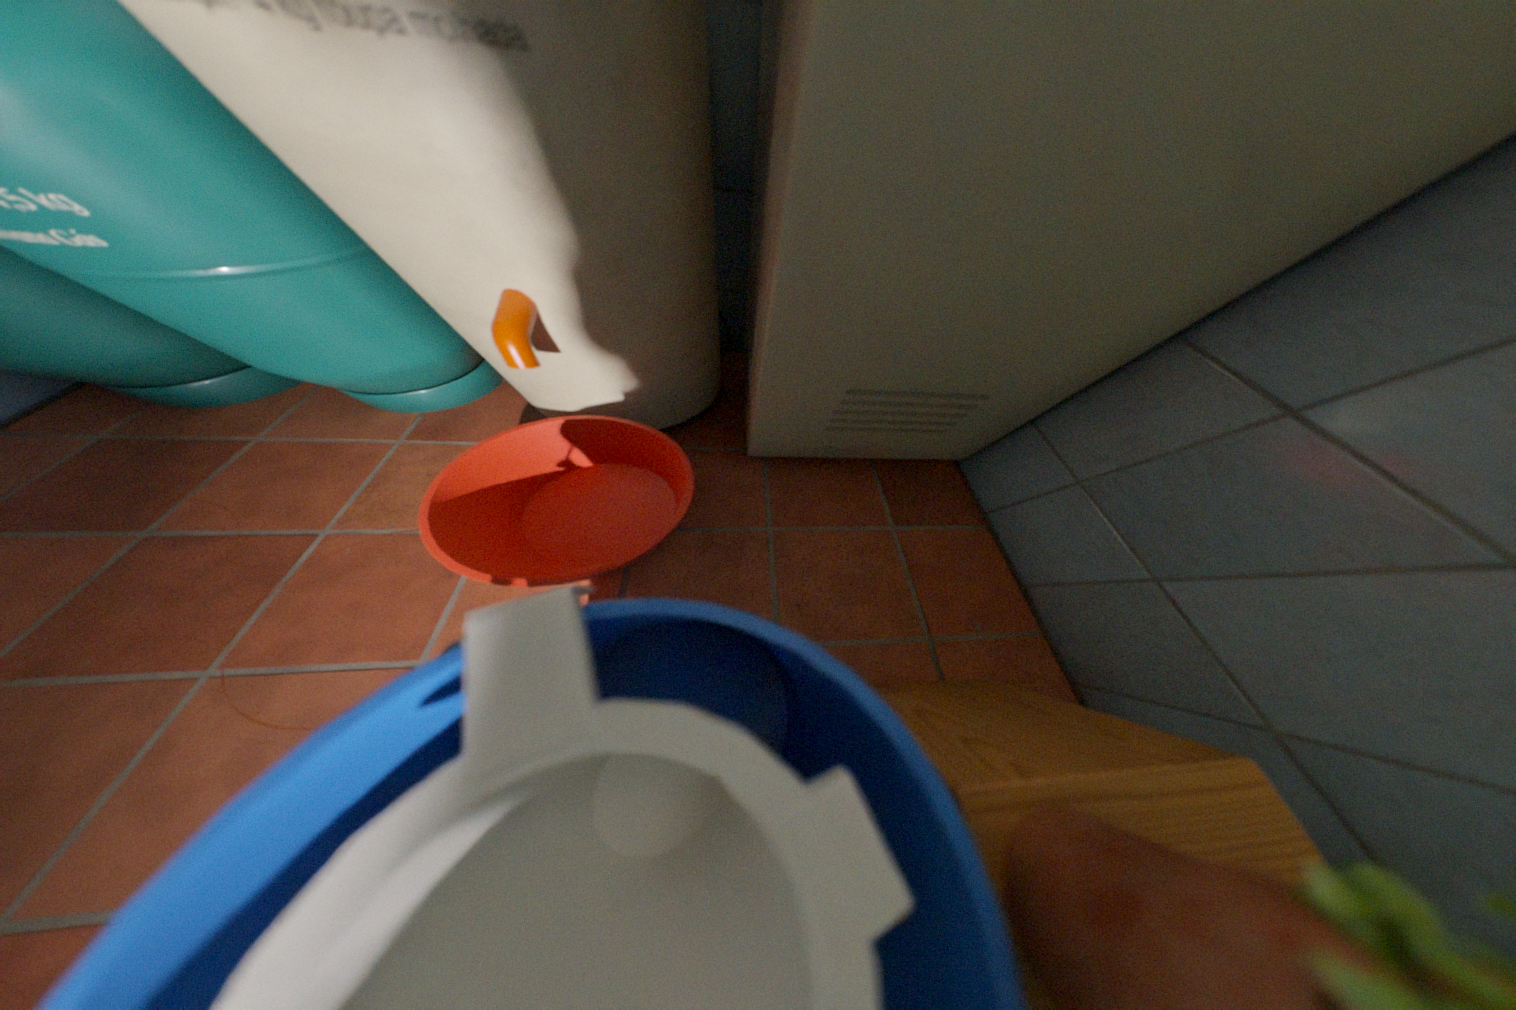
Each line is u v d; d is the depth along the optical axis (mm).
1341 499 203
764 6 257
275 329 326
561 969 120
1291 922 85
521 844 134
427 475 441
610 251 240
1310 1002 73
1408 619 183
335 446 455
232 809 98
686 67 195
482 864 119
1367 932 65
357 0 129
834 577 410
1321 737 210
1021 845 144
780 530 443
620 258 248
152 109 215
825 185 165
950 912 110
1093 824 141
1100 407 337
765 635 141
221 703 287
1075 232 190
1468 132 152
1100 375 320
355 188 192
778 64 181
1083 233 191
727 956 115
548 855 144
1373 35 124
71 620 312
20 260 304
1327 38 125
